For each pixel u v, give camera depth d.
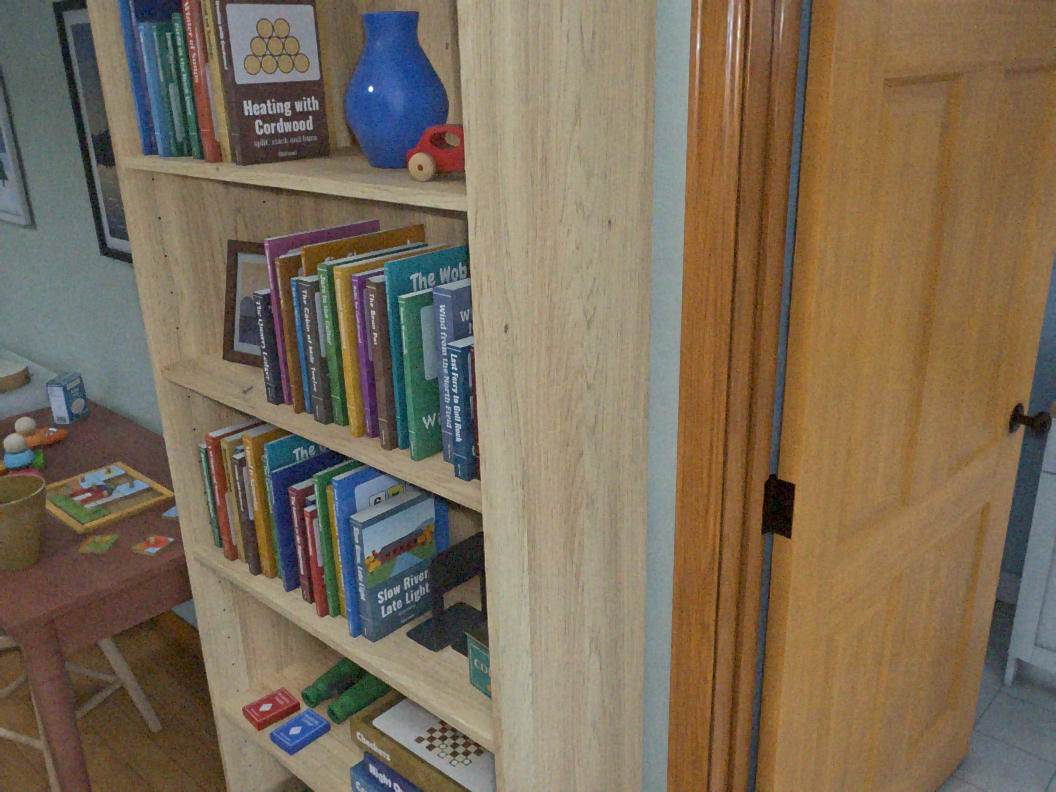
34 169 2.616
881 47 1.206
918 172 1.369
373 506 1.419
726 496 1.274
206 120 1.334
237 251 1.596
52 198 2.585
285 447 1.533
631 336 1.216
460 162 1.070
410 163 1.082
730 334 1.194
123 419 2.565
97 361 2.690
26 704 2.582
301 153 1.366
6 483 1.854
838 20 1.122
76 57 2.207
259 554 1.633
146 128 1.481
